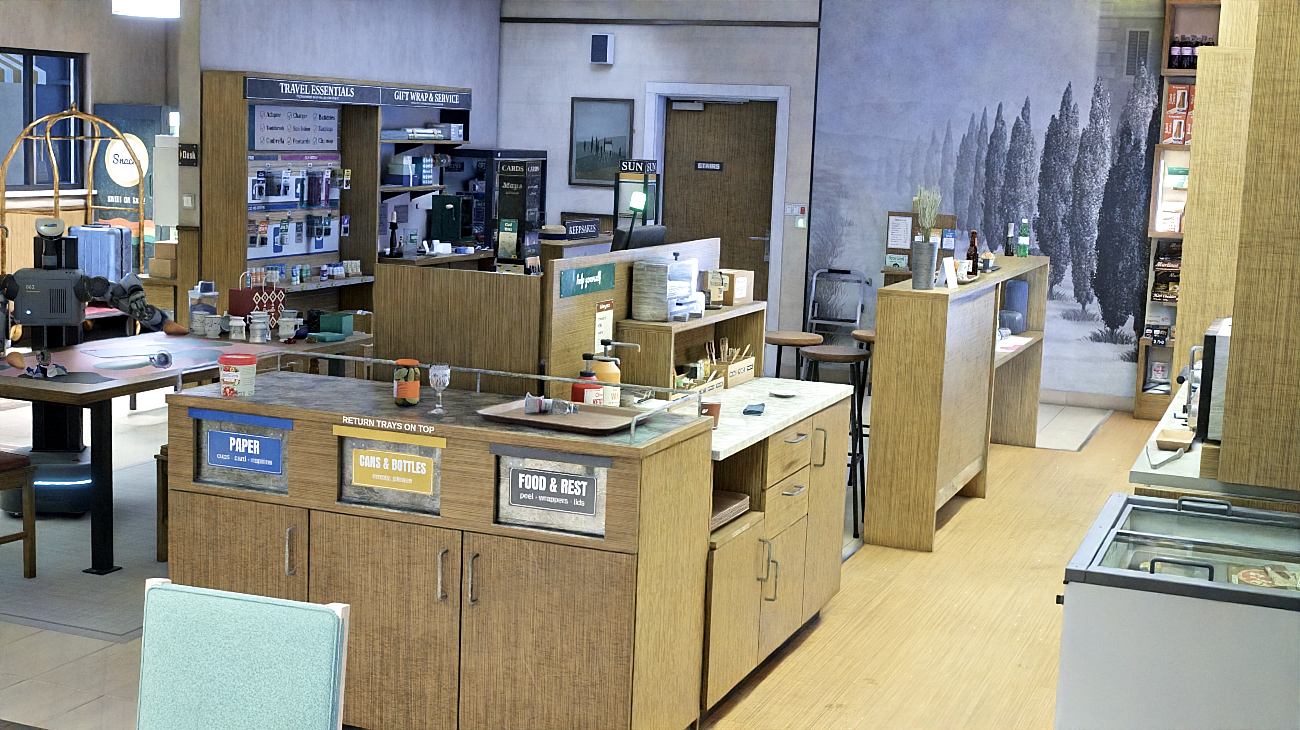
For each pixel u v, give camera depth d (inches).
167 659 126.47
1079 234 459.68
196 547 194.14
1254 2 317.50
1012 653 237.88
